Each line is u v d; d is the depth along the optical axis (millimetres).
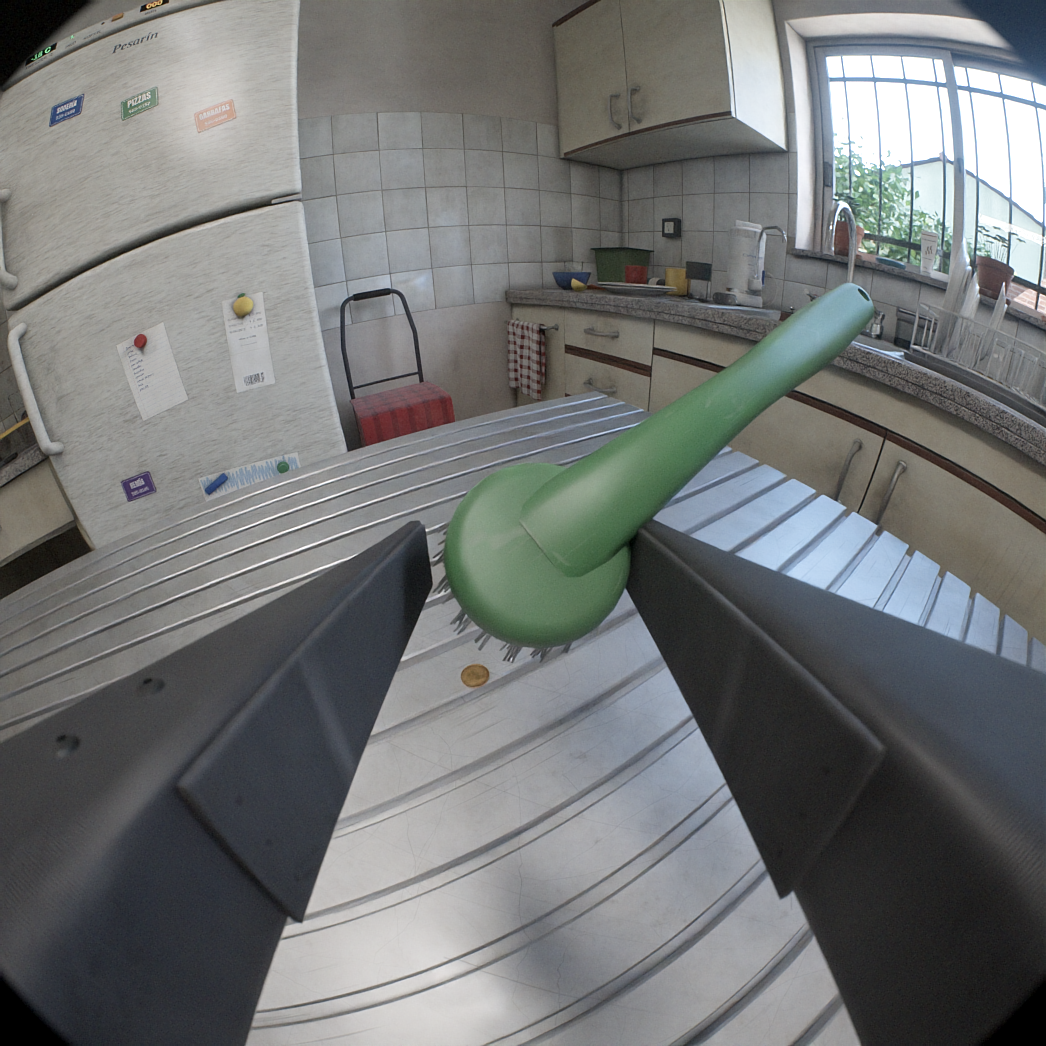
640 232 1380
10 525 406
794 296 982
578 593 84
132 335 426
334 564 363
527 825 179
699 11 414
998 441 330
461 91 854
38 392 343
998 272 401
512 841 180
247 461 658
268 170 413
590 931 130
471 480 481
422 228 1106
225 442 617
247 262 486
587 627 83
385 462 539
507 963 118
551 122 1050
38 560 729
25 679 201
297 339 605
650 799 185
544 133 1068
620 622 309
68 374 374
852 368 516
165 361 485
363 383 1296
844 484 621
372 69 682
